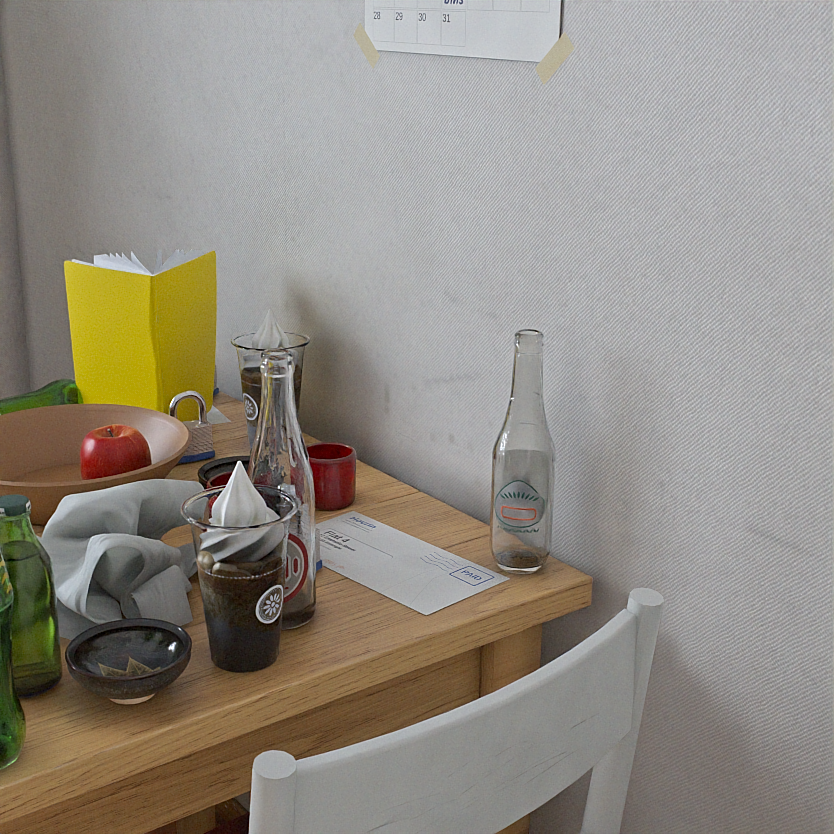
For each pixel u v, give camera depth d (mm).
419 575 1188
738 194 1006
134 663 1001
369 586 1167
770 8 951
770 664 1067
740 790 1121
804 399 991
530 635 1215
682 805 1184
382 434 1472
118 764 922
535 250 1207
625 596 1194
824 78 925
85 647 991
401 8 1297
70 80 1994
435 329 1355
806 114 943
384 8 1320
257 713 989
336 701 1110
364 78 1374
